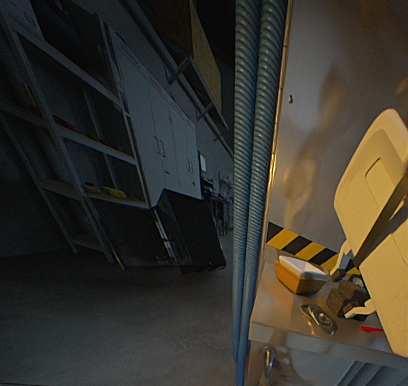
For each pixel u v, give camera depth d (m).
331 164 0.323
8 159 1.151
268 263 0.426
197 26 2.488
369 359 0.257
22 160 1.144
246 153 0.328
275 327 0.190
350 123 0.291
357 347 0.234
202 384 0.992
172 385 0.922
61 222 1.400
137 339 1.069
